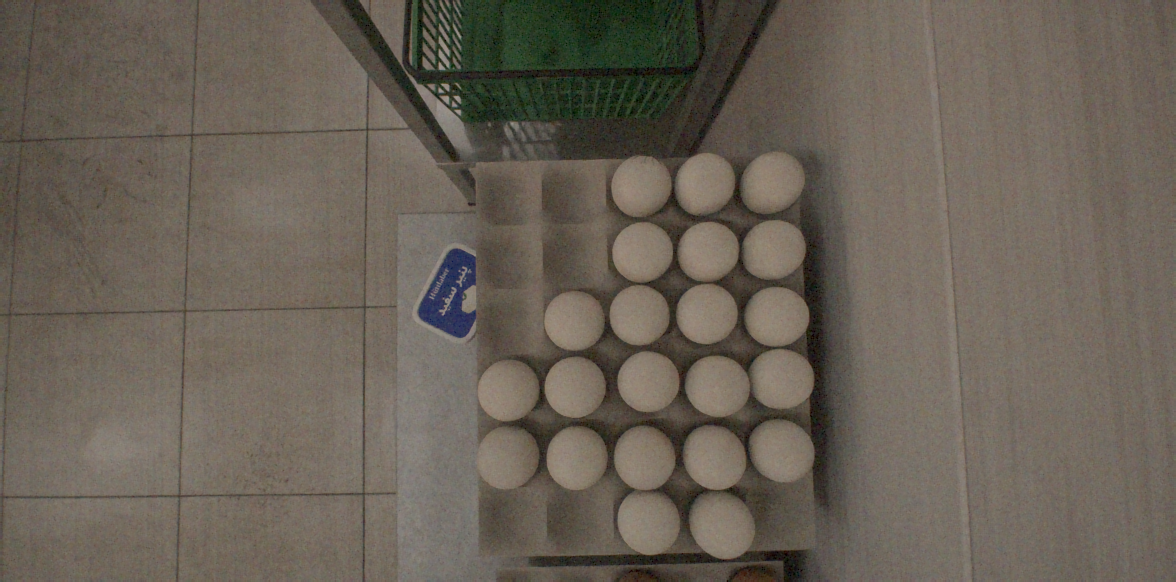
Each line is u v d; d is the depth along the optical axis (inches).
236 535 44.41
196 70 47.42
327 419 45.10
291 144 46.89
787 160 14.64
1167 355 6.93
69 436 45.04
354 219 46.38
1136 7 7.13
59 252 46.22
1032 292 9.10
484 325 15.89
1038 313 8.99
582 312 14.31
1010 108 9.46
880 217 13.75
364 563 44.32
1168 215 6.87
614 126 36.15
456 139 36.12
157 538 44.39
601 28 36.47
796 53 18.83
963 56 10.60
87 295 45.93
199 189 46.59
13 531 44.45
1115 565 7.67
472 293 25.47
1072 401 8.37
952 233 11.08
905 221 12.67
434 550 26.67
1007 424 9.71
